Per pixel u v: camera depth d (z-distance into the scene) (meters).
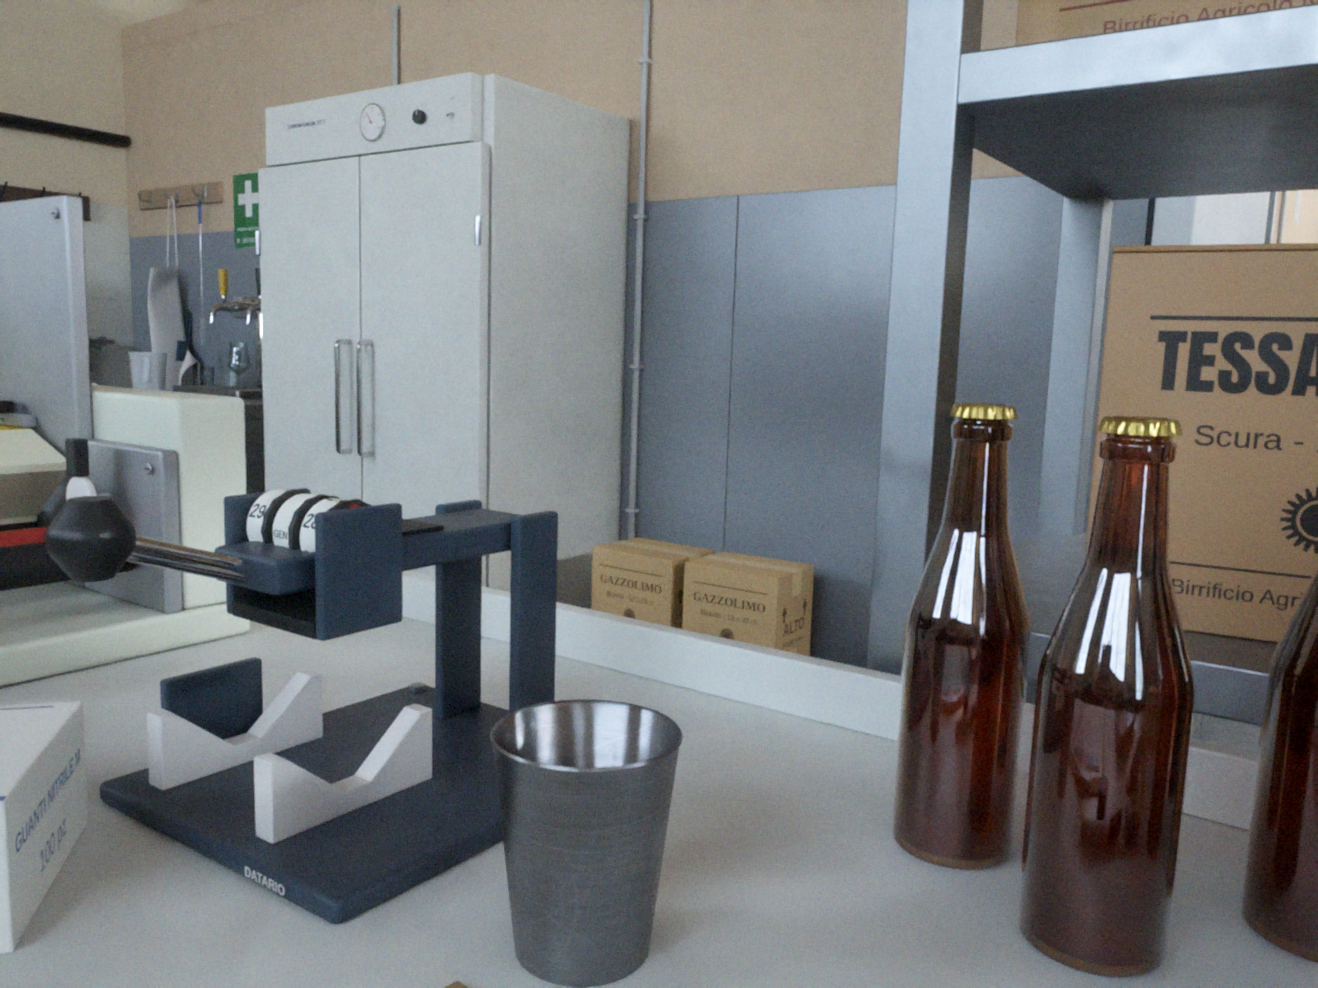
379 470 2.814
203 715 0.590
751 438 2.820
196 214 4.217
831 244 2.630
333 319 2.864
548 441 2.800
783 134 2.677
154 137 4.338
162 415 0.822
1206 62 0.574
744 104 2.733
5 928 0.416
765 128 2.705
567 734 0.457
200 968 0.412
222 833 0.499
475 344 2.560
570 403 2.858
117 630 0.789
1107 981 0.423
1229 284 0.641
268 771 0.485
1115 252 0.669
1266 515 0.644
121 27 4.406
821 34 2.591
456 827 0.513
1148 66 0.591
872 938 0.449
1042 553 0.934
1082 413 1.011
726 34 2.744
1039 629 0.666
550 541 0.627
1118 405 0.677
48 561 0.773
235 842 0.490
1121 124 0.692
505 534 0.609
